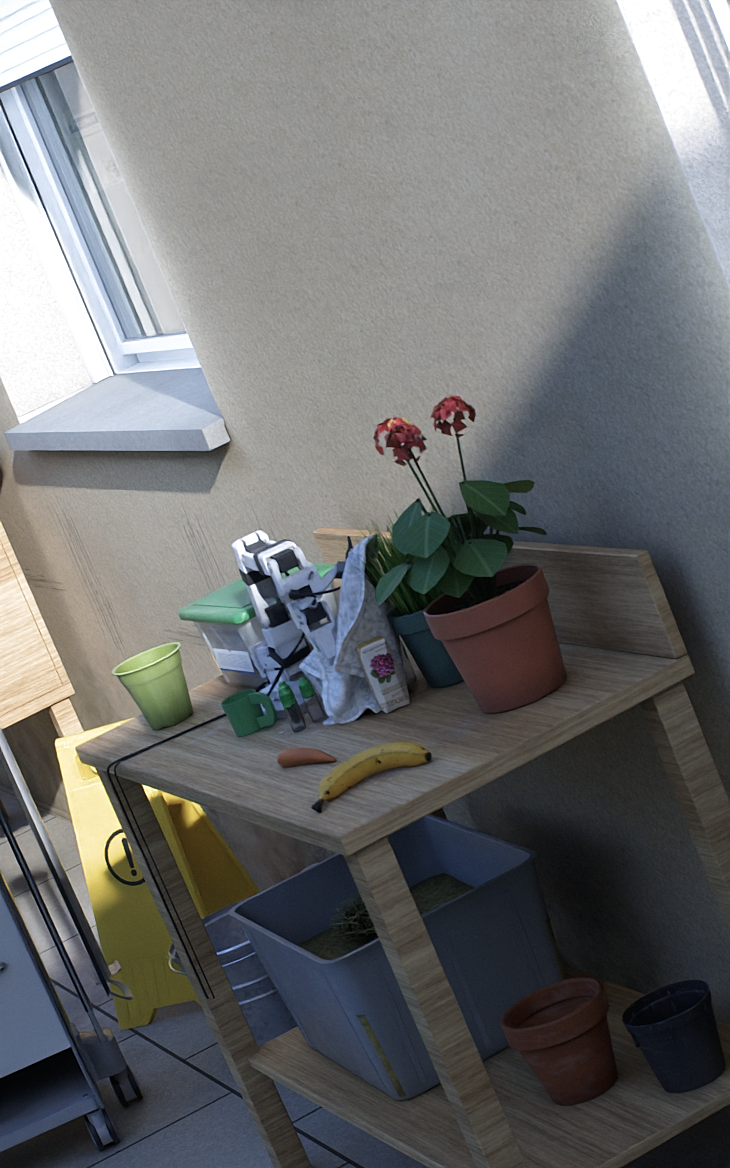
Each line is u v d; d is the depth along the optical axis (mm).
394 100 4108
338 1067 4741
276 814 3996
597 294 3815
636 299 3723
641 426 3871
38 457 6669
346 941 4825
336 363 4756
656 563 4014
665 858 4437
